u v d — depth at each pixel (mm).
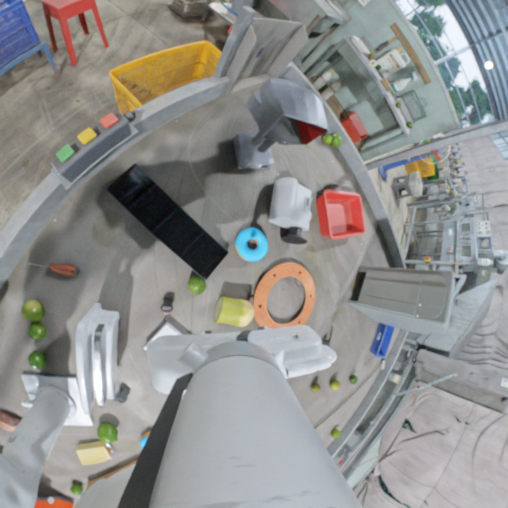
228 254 485
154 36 784
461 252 1619
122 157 340
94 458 240
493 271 1437
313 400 687
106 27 559
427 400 1638
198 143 430
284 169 568
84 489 202
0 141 391
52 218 267
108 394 240
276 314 564
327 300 681
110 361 251
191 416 53
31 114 480
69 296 293
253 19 223
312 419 701
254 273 523
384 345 955
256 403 58
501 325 1336
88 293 317
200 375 89
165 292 408
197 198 439
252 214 515
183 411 60
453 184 2425
